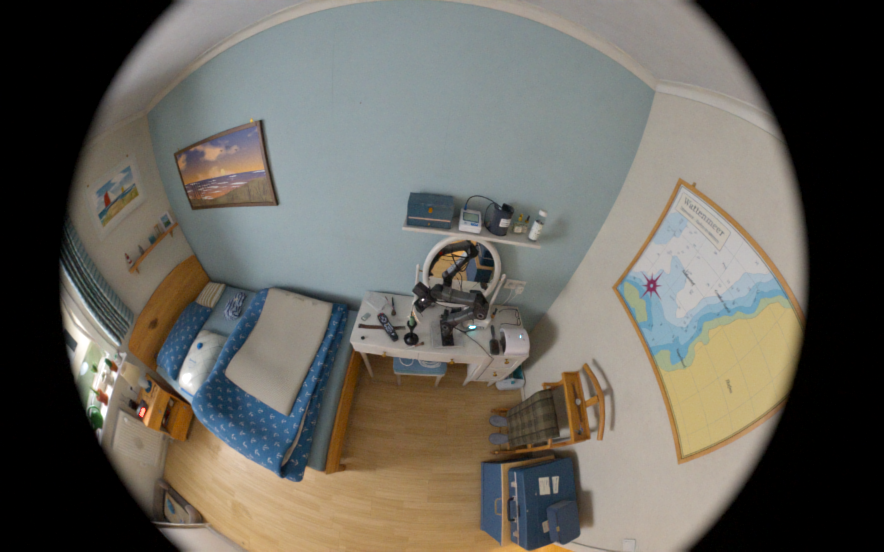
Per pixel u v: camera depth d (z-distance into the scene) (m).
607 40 0.345
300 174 0.931
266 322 1.329
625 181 0.824
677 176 0.479
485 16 0.431
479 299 1.032
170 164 0.691
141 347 0.590
